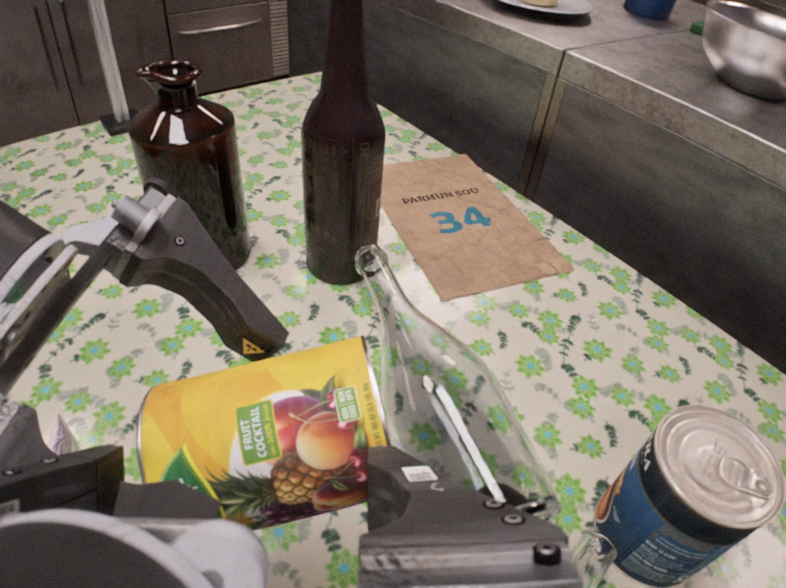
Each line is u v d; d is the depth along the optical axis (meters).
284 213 0.654
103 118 0.785
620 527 0.352
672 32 0.867
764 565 0.372
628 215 0.722
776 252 0.578
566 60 0.703
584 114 0.715
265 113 0.860
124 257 0.217
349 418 0.207
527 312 0.560
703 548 0.305
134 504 0.167
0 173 0.674
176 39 2.044
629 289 0.604
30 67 1.749
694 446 0.323
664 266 0.707
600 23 0.841
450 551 0.096
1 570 0.053
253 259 0.584
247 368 0.230
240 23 2.177
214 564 0.074
